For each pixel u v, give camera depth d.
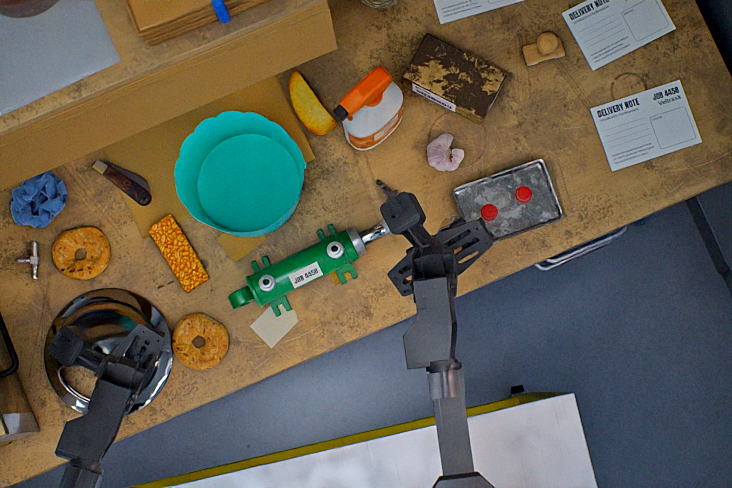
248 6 1.395
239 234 1.940
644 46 2.017
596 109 2.006
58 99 1.404
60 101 1.404
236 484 2.030
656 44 2.016
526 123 2.009
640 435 2.814
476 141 2.009
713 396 2.818
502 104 2.014
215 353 1.958
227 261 2.001
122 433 1.977
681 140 1.996
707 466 2.802
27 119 1.403
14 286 2.009
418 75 1.962
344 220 2.002
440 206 1.999
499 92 2.016
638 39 2.016
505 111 2.013
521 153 2.004
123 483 2.842
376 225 1.955
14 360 1.880
